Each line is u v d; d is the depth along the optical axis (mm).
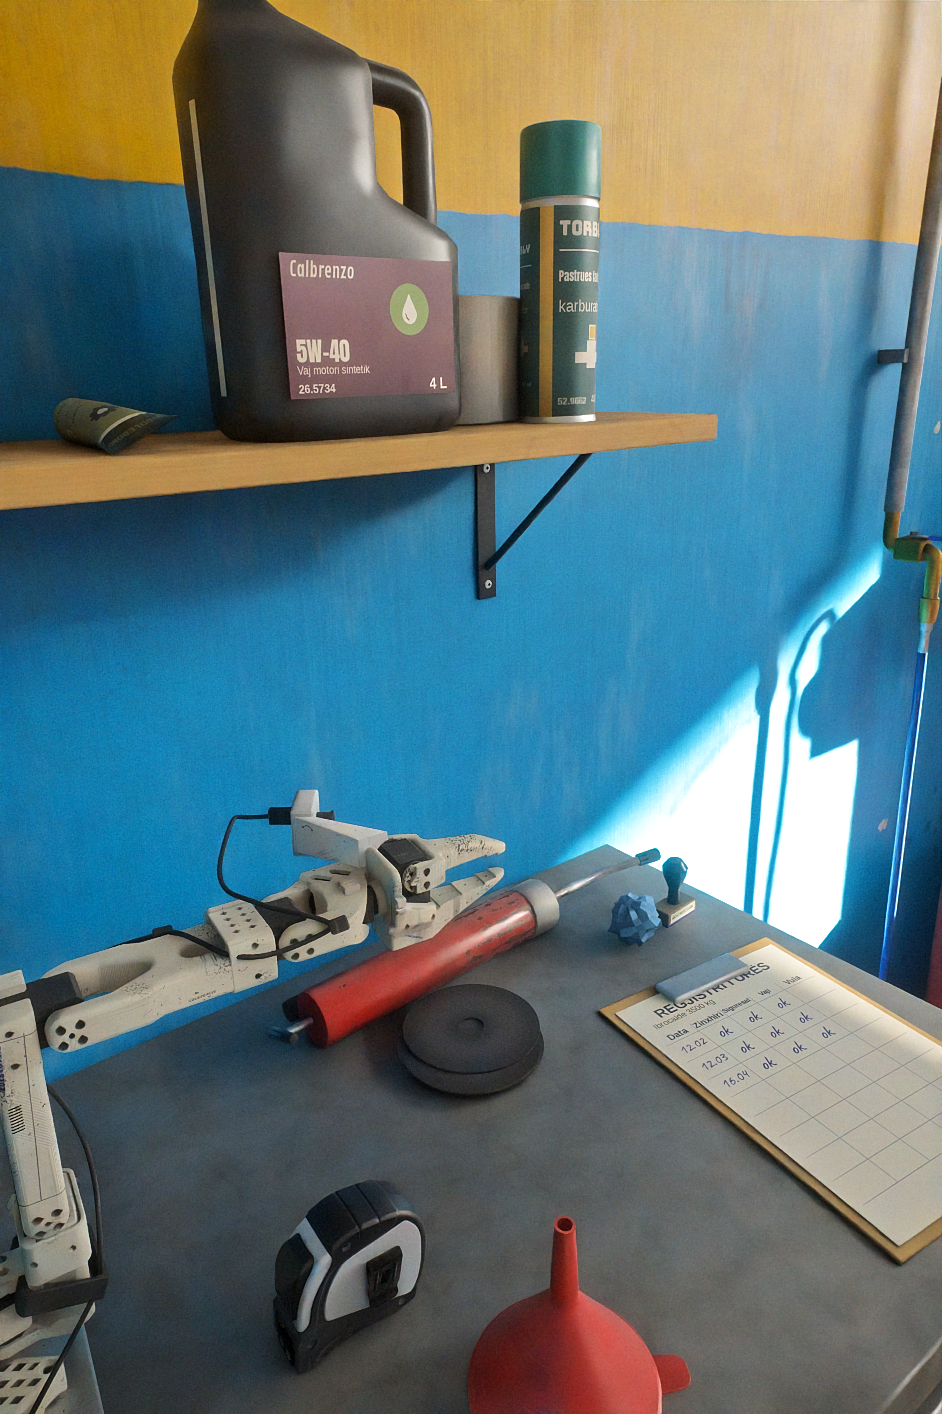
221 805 904
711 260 1120
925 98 1283
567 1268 559
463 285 926
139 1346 633
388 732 1002
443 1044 872
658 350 1104
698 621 1268
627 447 804
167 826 876
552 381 797
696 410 1167
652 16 985
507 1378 573
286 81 599
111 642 804
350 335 664
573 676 1150
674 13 1001
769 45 1092
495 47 887
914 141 1291
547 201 757
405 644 988
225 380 664
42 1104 545
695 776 1348
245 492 843
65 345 730
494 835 1135
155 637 826
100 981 588
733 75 1070
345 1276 611
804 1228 703
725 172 1099
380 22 817
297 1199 735
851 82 1189
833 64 1162
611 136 990
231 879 931
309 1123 807
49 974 574
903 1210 710
